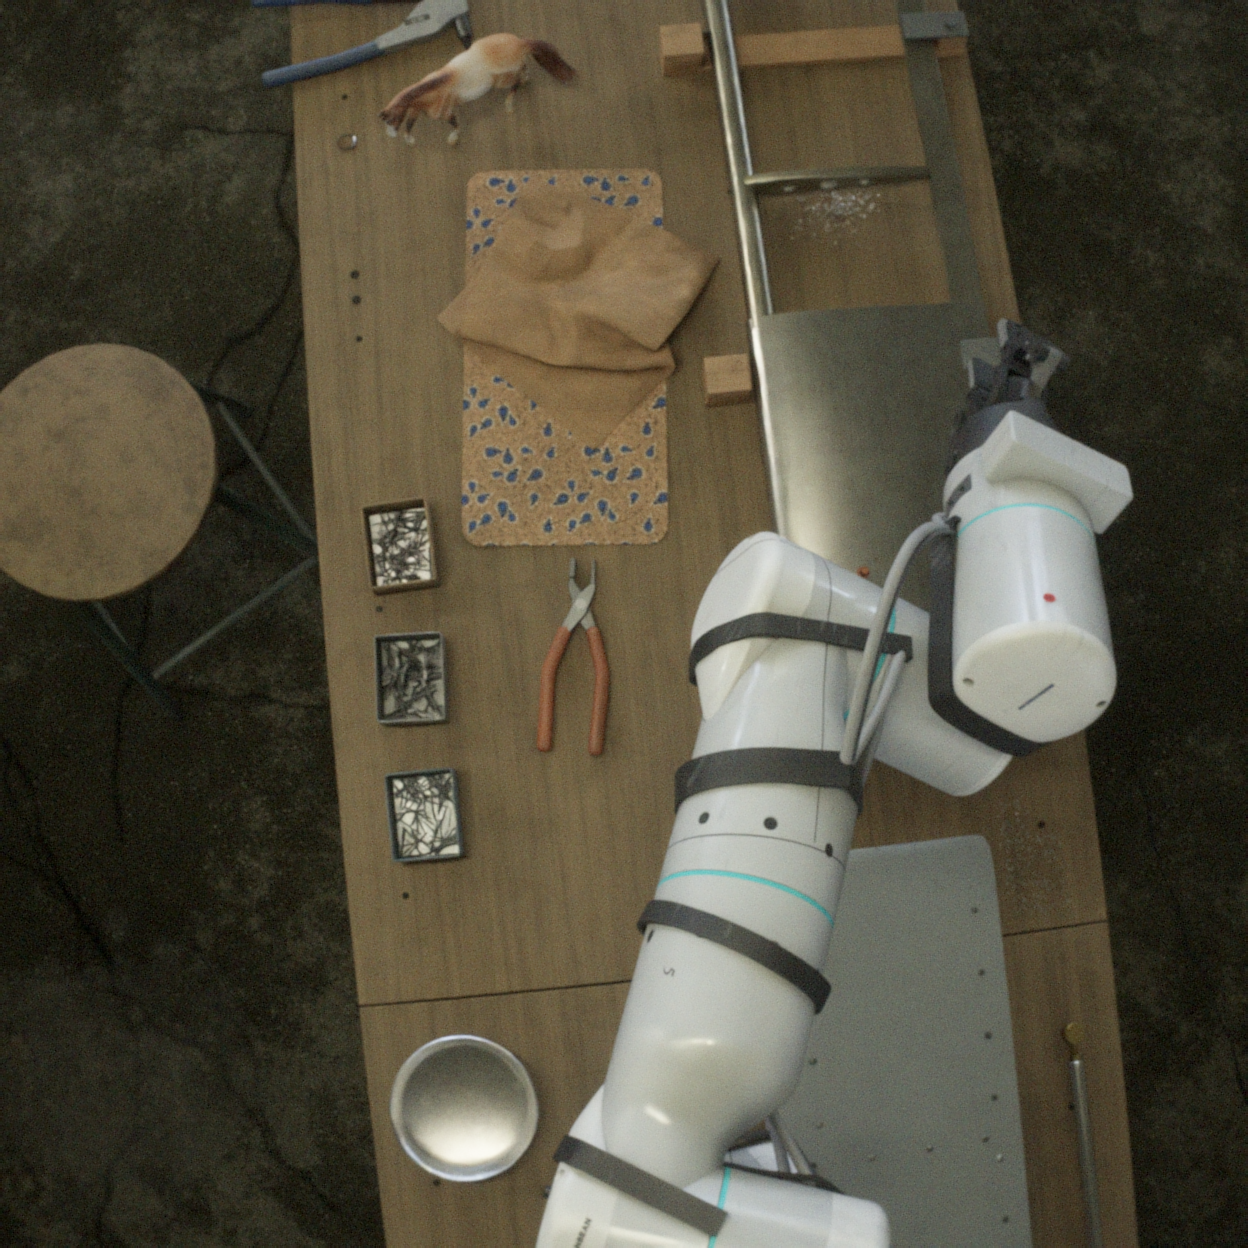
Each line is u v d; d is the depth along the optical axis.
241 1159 2.306
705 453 1.646
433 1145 1.526
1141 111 2.558
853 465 1.587
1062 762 1.593
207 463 1.855
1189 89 2.565
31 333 2.510
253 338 2.504
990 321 1.666
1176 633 2.419
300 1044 2.333
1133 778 2.385
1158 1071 2.314
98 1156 2.306
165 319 2.511
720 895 0.842
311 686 2.417
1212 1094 2.307
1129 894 2.357
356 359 1.665
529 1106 1.524
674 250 1.669
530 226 1.669
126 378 1.872
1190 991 2.333
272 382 2.492
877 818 1.586
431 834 1.581
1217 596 2.427
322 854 2.377
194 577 2.444
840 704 0.924
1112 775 2.386
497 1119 1.530
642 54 1.718
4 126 2.571
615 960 1.567
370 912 1.576
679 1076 0.797
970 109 1.705
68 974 2.350
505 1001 1.561
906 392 1.604
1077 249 2.518
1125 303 2.503
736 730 0.902
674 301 1.641
